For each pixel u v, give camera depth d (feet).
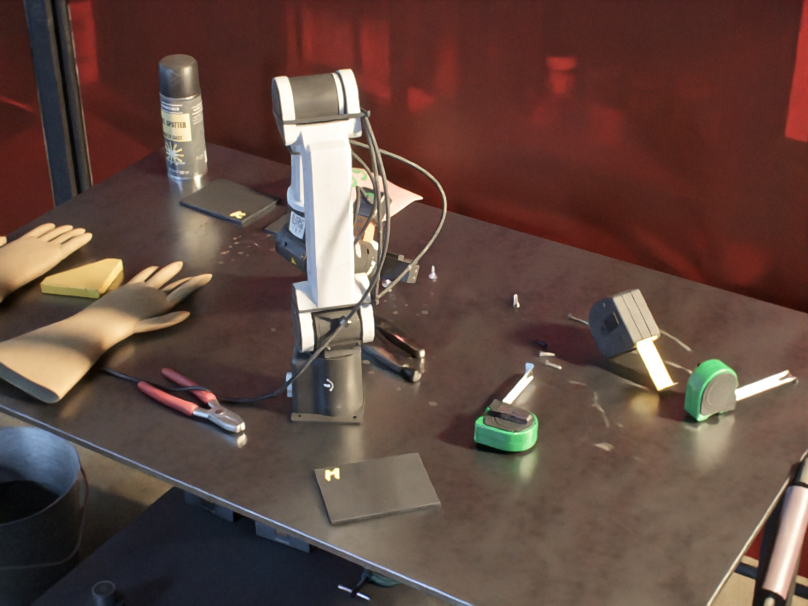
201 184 7.899
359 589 7.955
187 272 7.094
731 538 5.417
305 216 5.700
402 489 5.635
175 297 6.744
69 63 9.036
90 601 7.795
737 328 6.653
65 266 7.147
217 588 8.021
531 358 6.446
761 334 6.609
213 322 6.706
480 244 7.326
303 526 5.481
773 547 5.508
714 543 5.394
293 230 6.047
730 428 6.001
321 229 5.641
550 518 5.517
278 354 6.478
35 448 9.260
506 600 5.138
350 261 5.753
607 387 6.254
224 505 5.627
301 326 5.813
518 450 5.836
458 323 6.694
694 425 6.019
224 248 7.296
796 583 7.862
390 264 6.484
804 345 6.531
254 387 6.260
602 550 5.362
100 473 10.315
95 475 10.296
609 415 6.080
